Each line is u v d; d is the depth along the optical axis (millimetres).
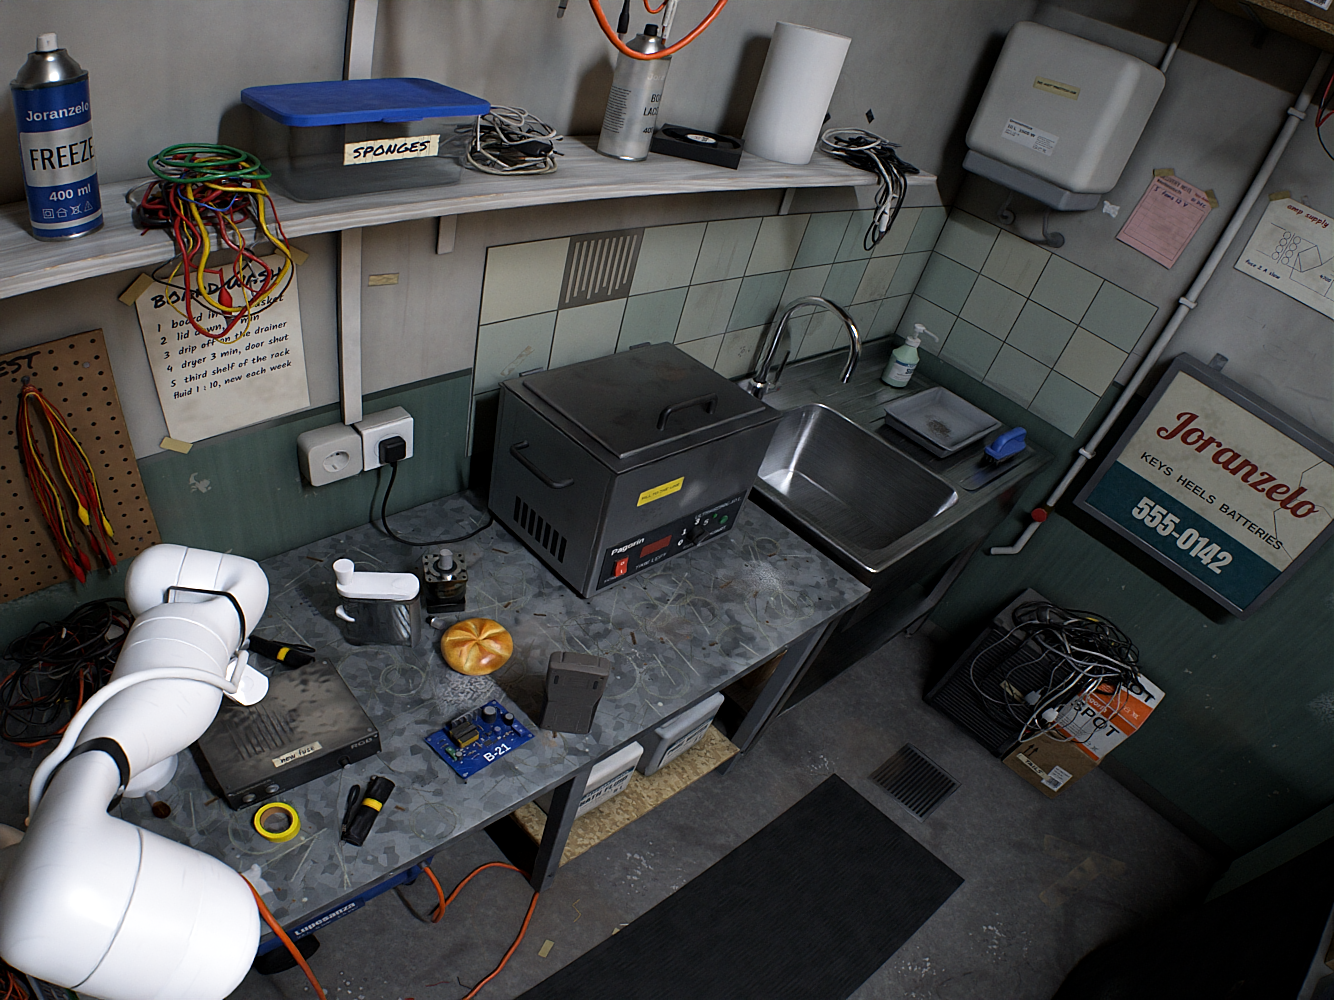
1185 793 2014
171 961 259
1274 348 1472
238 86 700
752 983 1553
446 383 1233
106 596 1030
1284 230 1352
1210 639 1826
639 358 1307
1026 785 2122
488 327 1205
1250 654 1753
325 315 995
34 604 942
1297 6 943
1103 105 1311
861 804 1985
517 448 1195
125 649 427
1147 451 1715
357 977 1396
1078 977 1574
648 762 1716
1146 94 1328
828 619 1380
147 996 253
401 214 727
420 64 820
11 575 873
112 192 657
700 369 1317
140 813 839
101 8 543
